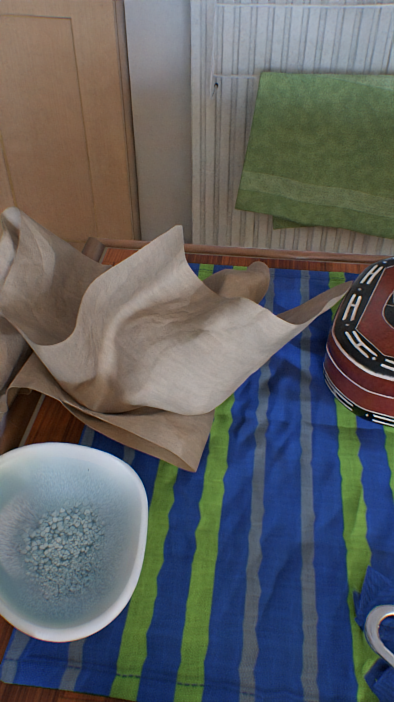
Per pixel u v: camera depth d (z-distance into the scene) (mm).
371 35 1319
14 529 303
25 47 1456
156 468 342
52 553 296
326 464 344
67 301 402
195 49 1368
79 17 1396
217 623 281
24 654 273
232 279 375
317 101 1283
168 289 373
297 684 264
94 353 347
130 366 351
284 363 403
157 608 286
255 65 1372
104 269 427
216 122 1462
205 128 1471
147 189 1723
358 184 1383
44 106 1533
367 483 335
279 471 341
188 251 503
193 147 1499
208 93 1419
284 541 310
